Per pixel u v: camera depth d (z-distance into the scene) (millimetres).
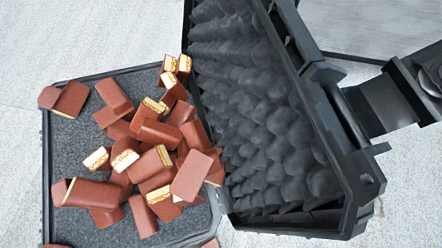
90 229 421
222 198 440
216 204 451
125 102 470
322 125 152
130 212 438
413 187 601
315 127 155
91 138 490
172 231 431
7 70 749
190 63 492
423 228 563
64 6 859
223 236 559
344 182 140
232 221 412
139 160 383
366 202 130
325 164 181
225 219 573
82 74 741
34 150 644
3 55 772
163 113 437
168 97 479
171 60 494
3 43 792
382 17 509
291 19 167
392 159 630
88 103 522
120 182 416
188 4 443
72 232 417
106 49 780
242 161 361
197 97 528
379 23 525
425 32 521
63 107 473
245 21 248
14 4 864
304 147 211
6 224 571
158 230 407
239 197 405
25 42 793
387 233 560
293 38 169
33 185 607
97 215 393
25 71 747
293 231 208
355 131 158
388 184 604
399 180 608
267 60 234
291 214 238
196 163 361
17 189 604
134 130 444
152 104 420
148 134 404
